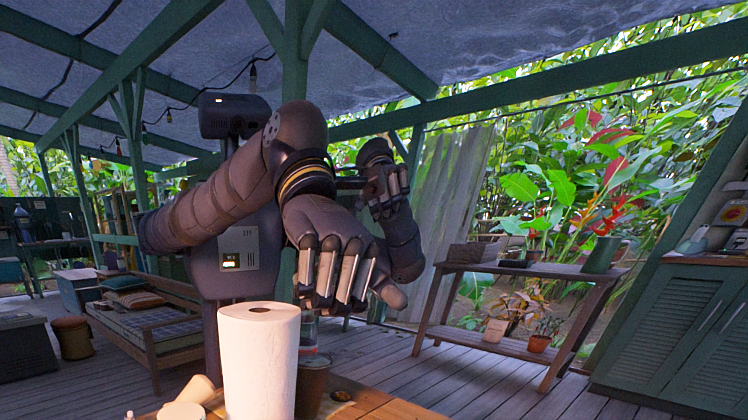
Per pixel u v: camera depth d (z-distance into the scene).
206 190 0.474
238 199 0.429
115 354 3.286
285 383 0.616
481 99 2.548
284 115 0.327
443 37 2.222
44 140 4.934
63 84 3.282
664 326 1.958
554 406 2.194
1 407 2.406
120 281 3.323
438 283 2.646
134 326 2.662
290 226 0.300
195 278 0.944
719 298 1.772
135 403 2.399
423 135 2.954
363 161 0.686
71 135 4.122
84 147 5.803
